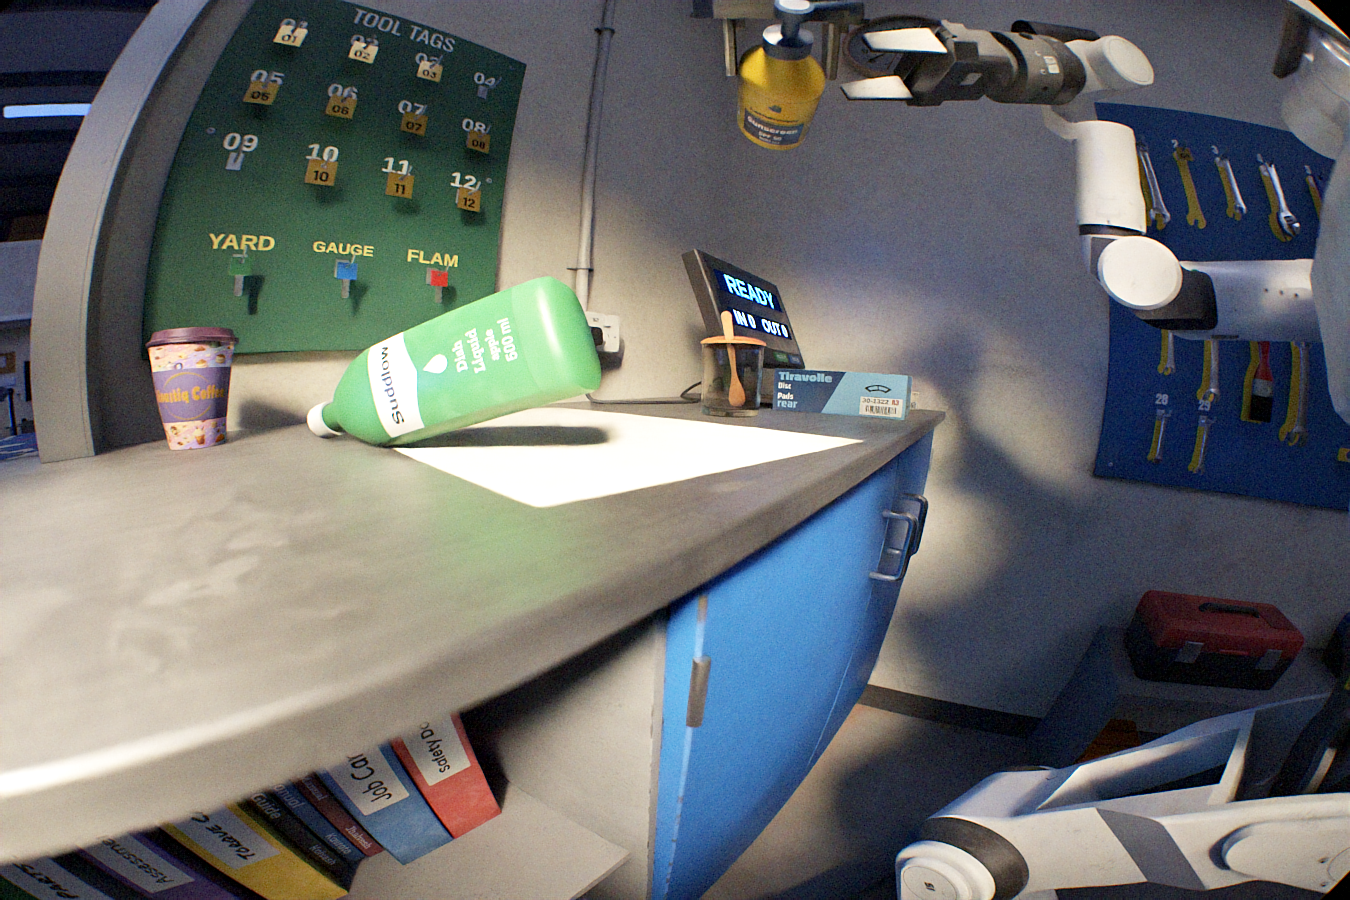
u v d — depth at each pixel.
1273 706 0.121
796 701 0.416
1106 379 0.696
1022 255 0.738
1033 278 0.738
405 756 0.258
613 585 0.117
